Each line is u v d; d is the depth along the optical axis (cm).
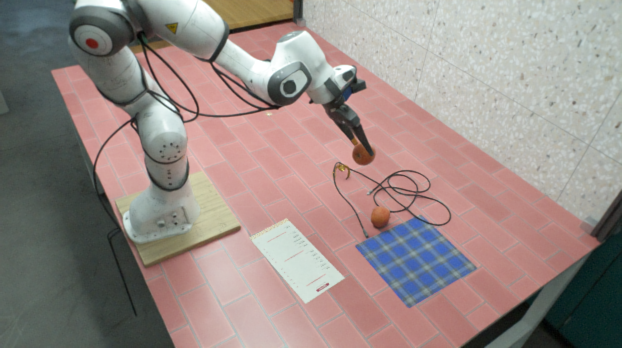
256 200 147.9
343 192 153.6
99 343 184.3
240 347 109.7
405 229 142.5
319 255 132.3
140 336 187.8
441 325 117.9
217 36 94.0
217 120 180.1
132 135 169.2
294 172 159.6
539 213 152.3
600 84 131.9
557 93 143.8
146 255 126.1
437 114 191.2
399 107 196.6
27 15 411.3
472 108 174.5
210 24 91.5
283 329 114.0
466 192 157.8
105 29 83.7
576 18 131.5
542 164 156.7
